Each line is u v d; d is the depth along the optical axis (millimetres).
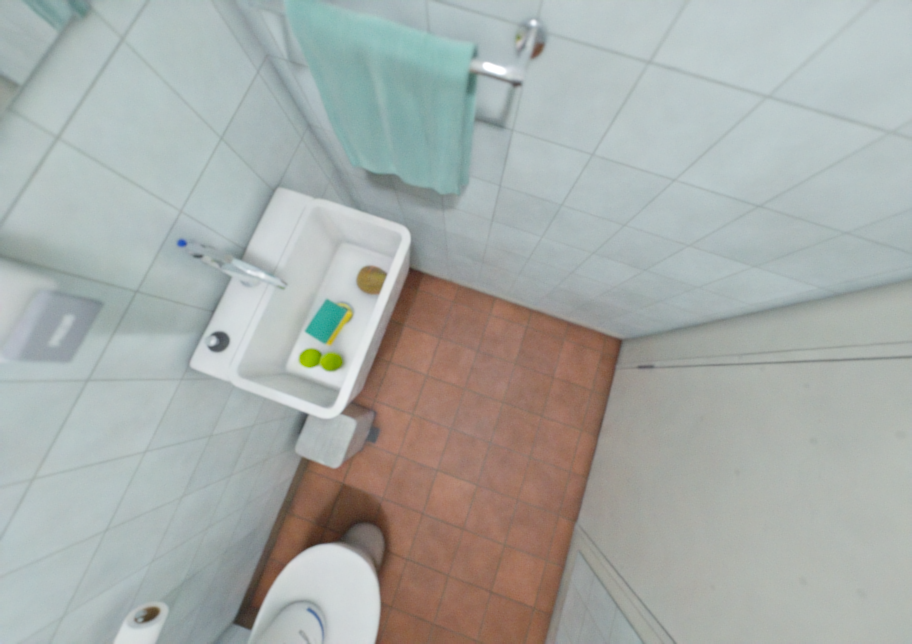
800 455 595
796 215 482
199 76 442
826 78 316
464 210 804
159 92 404
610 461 1206
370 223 632
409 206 886
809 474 571
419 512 1308
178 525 702
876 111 327
